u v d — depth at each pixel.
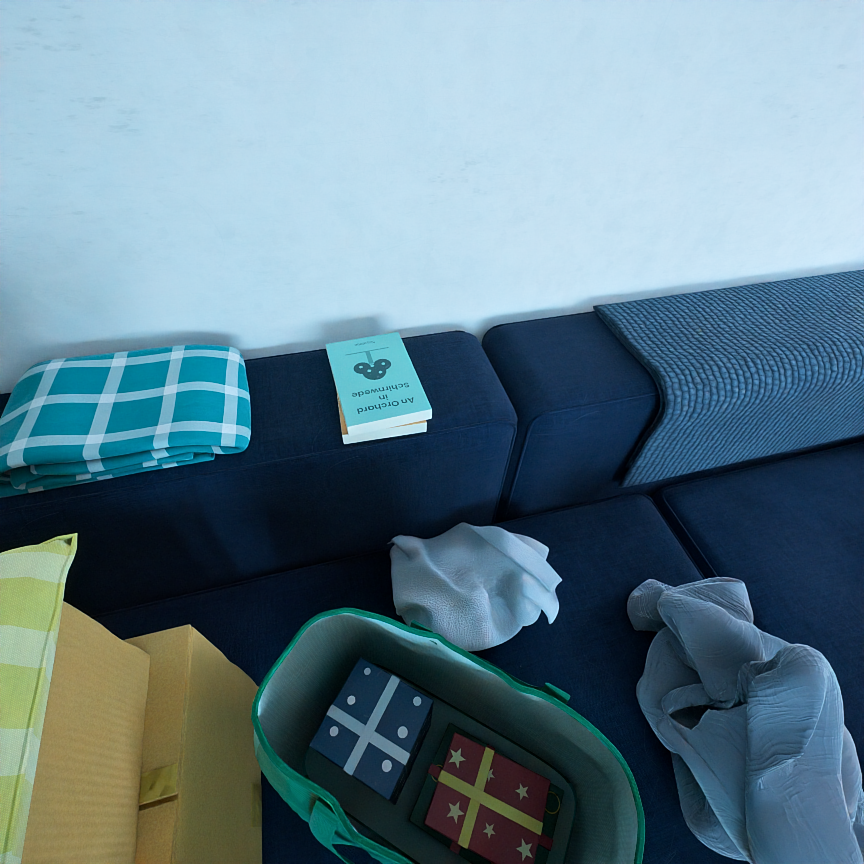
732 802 0.588
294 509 0.761
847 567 0.931
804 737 0.568
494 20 0.588
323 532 0.847
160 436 0.624
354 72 0.590
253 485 0.693
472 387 0.788
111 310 0.735
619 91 0.690
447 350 0.852
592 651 0.805
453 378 0.802
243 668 0.763
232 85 0.568
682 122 0.750
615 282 0.967
